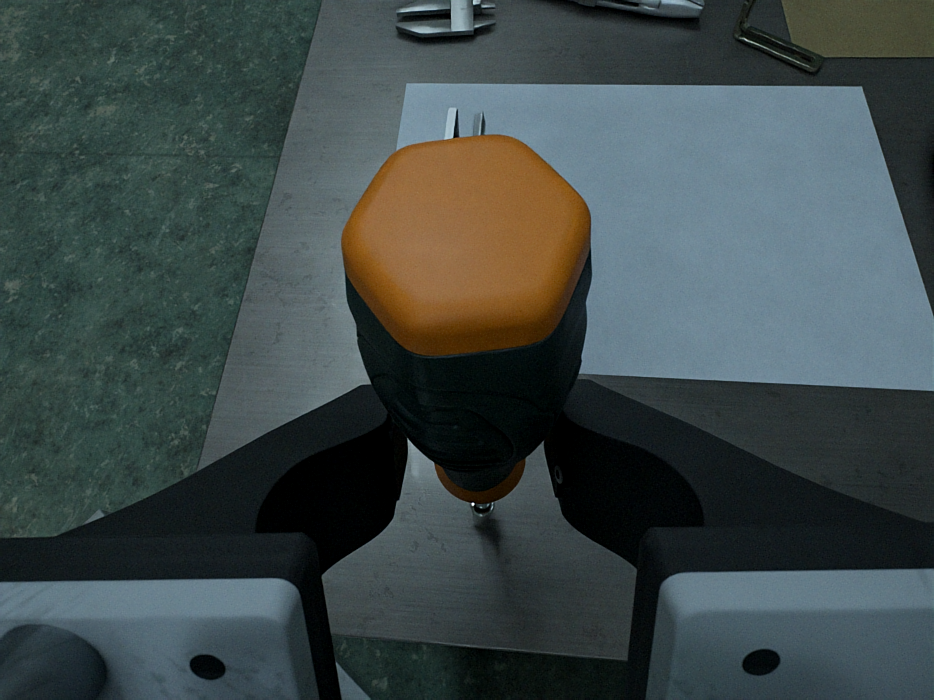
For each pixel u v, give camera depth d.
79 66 1.693
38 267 1.387
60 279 1.368
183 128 1.560
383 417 0.101
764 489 0.073
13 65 1.712
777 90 0.356
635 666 0.055
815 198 0.320
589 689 0.951
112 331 1.298
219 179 1.474
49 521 1.122
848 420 0.266
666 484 0.082
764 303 0.294
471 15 0.393
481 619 0.239
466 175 0.058
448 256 0.054
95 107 1.614
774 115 0.347
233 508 0.073
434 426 0.072
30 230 1.437
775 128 0.343
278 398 0.287
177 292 1.333
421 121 0.362
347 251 0.057
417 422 0.072
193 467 1.152
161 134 1.555
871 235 0.308
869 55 0.363
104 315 1.318
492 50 0.386
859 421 0.266
